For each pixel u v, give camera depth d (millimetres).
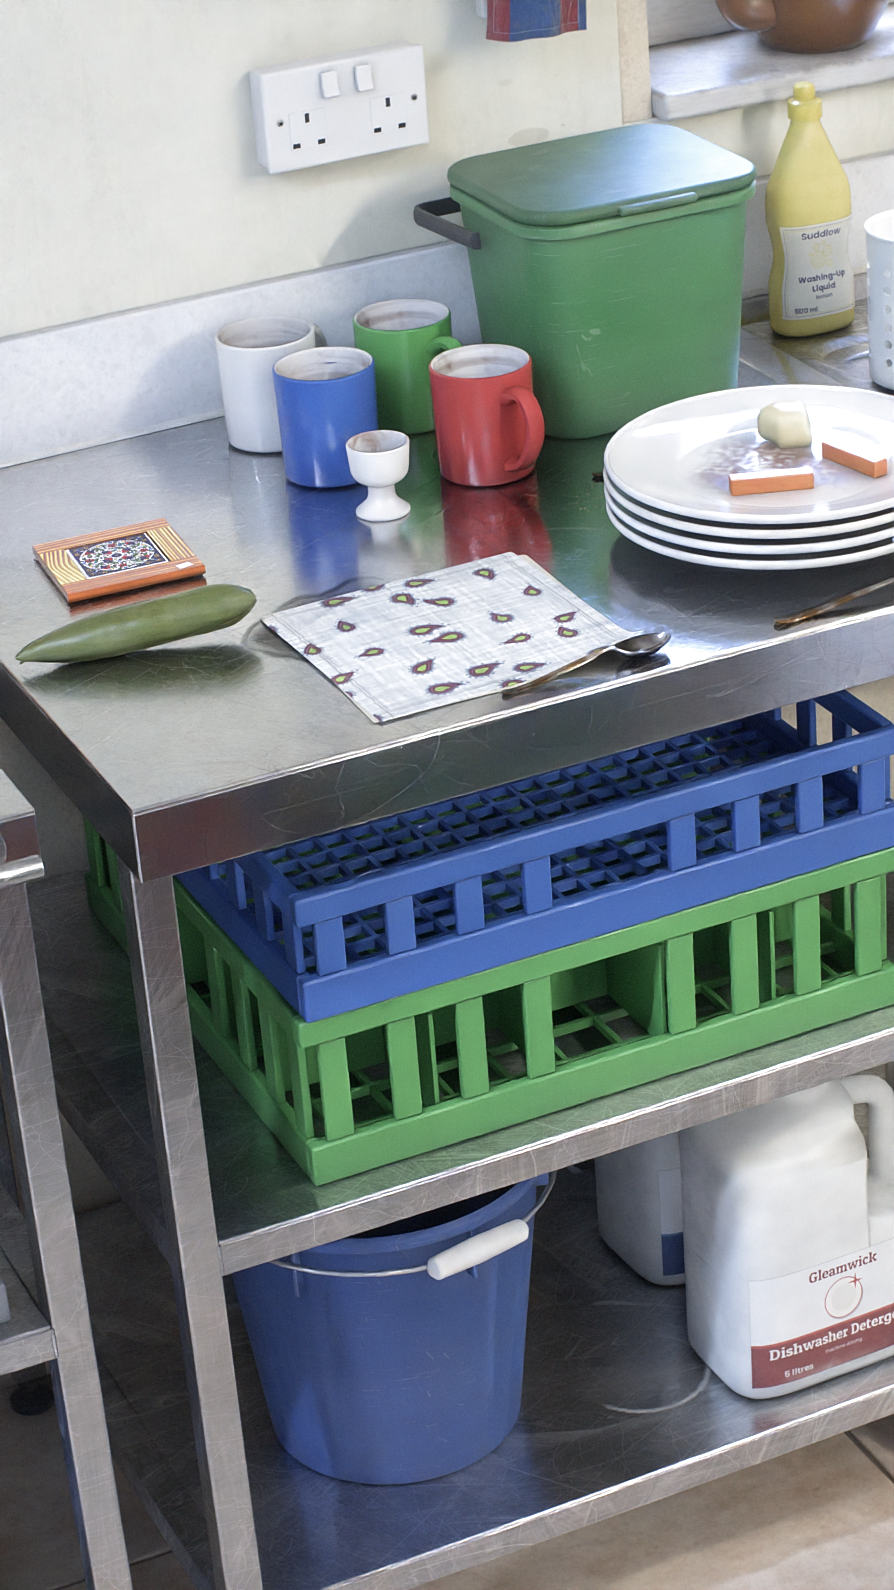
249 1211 2508
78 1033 2753
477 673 2409
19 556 2667
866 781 2603
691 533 2524
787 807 2667
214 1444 2544
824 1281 2785
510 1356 2756
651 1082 2626
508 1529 2705
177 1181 2437
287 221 2873
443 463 2731
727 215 2759
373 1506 2735
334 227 2893
